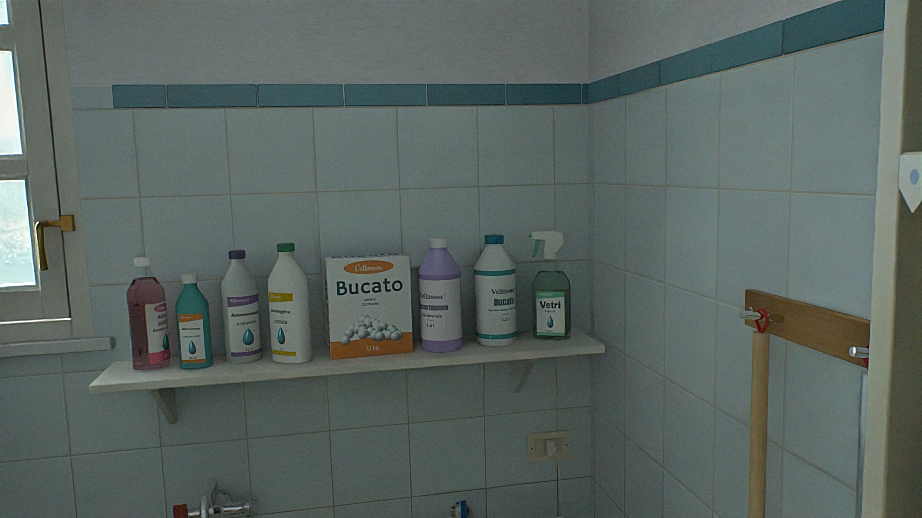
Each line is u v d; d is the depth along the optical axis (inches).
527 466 76.53
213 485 65.14
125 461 68.15
